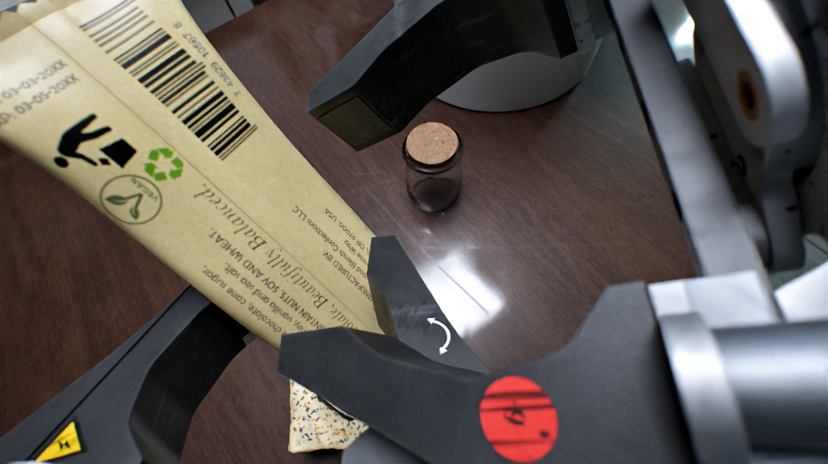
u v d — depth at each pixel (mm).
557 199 396
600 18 90
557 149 425
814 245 1051
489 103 444
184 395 109
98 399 91
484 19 101
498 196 405
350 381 74
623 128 429
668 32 491
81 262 420
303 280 122
